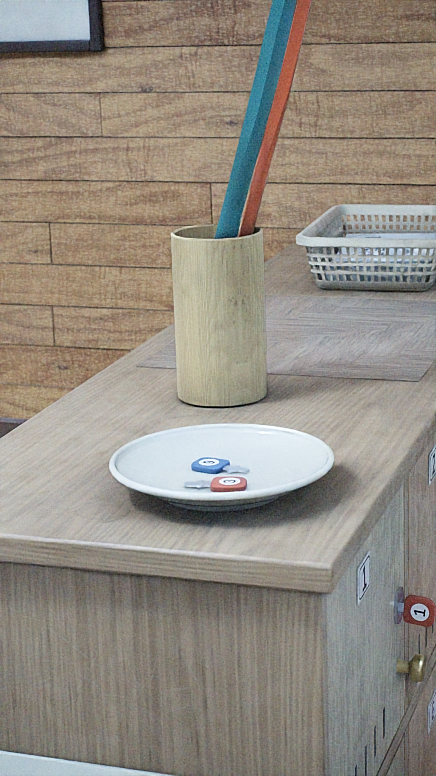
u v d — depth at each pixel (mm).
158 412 1527
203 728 1217
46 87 2496
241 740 1209
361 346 1749
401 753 1494
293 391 1584
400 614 1436
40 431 1480
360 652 1297
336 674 1219
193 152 2447
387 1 2285
